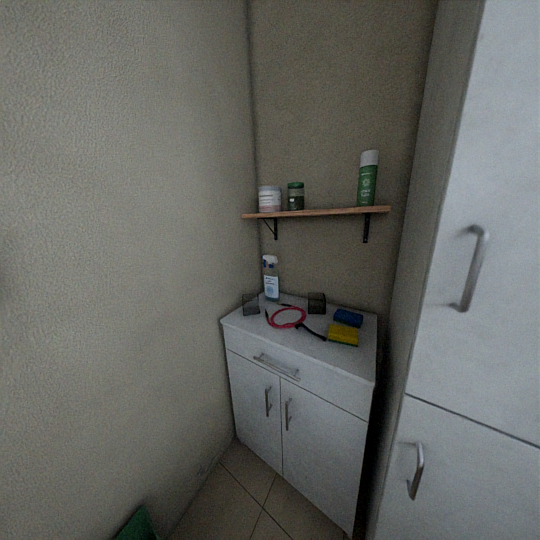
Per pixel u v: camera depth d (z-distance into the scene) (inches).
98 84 15.95
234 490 32.09
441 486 13.95
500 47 7.94
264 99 32.17
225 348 34.13
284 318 29.73
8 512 14.10
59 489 16.46
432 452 13.71
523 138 8.17
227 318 30.29
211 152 26.90
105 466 19.37
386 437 18.63
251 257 38.30
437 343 11.86
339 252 31.34
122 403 20.15
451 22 12.63
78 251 15.94
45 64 13.44
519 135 8.21
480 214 9.45
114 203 17.75
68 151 14.85
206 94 25.19
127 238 18.97
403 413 14.22
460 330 11.04
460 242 10.11
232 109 29.55
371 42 22.81
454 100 10.06
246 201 35.00
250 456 36.67
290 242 36.25
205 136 25.74
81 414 17.24
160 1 19.33
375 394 33.99
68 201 15.13
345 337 22.73
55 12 13.59
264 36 29.64
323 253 32.98
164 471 25.60
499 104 8.31
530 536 11.58
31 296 13.99
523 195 8.55
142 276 20.57
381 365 32.03
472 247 9.90
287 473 30.50
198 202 25.86
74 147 15.11
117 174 17.72
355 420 20.32
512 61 7.86
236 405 34.58
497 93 8.27
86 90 15.36
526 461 10.81
